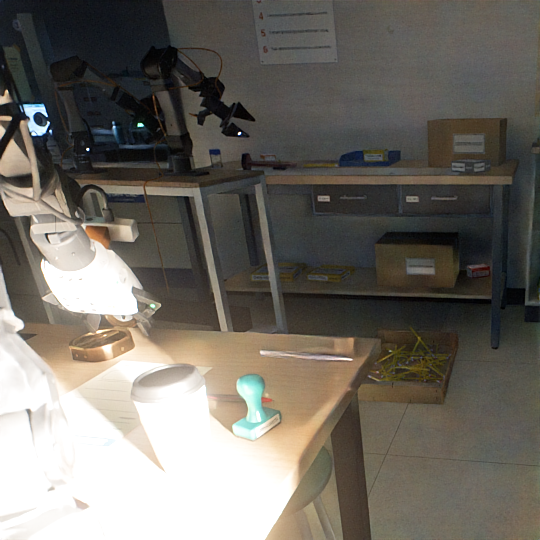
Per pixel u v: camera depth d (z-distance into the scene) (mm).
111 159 5070
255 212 3325
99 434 650
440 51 2812
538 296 3005
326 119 3036
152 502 539
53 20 7051
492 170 2513
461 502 1700
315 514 1663
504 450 1946
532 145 2724
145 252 3565
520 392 2326
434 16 2751
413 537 1568
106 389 753
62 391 753
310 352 854
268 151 3159
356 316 3183
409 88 2906
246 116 2479
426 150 3025
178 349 874
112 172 2390
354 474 934
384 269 2905
